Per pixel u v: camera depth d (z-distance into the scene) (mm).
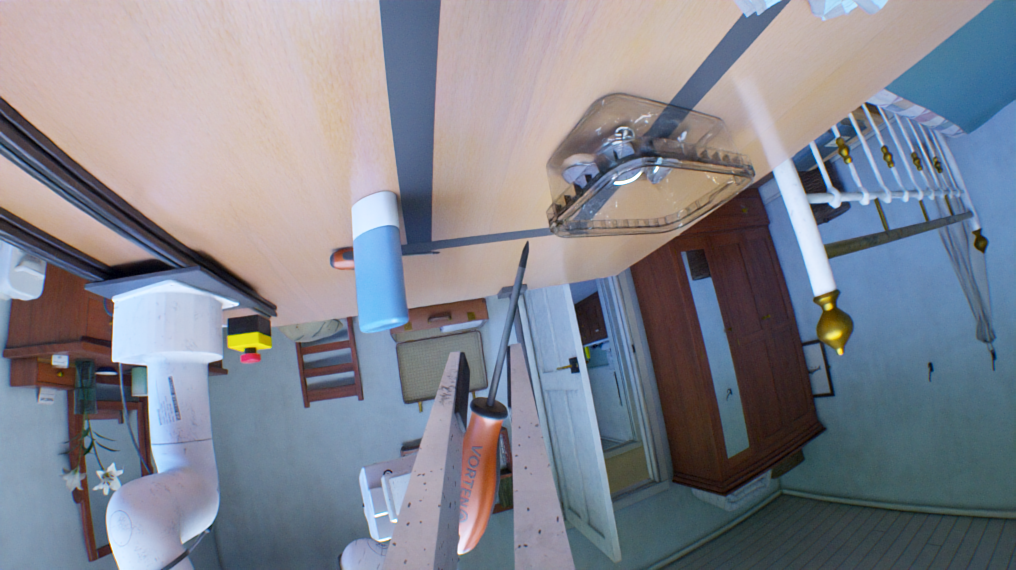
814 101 318
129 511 226
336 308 714
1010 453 1038
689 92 287
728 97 300
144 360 346
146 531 226
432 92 240
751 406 2385
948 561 1049
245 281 474
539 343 2684
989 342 1214
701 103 305
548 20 201
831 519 2077
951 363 1482
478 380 2571
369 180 323
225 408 2140
